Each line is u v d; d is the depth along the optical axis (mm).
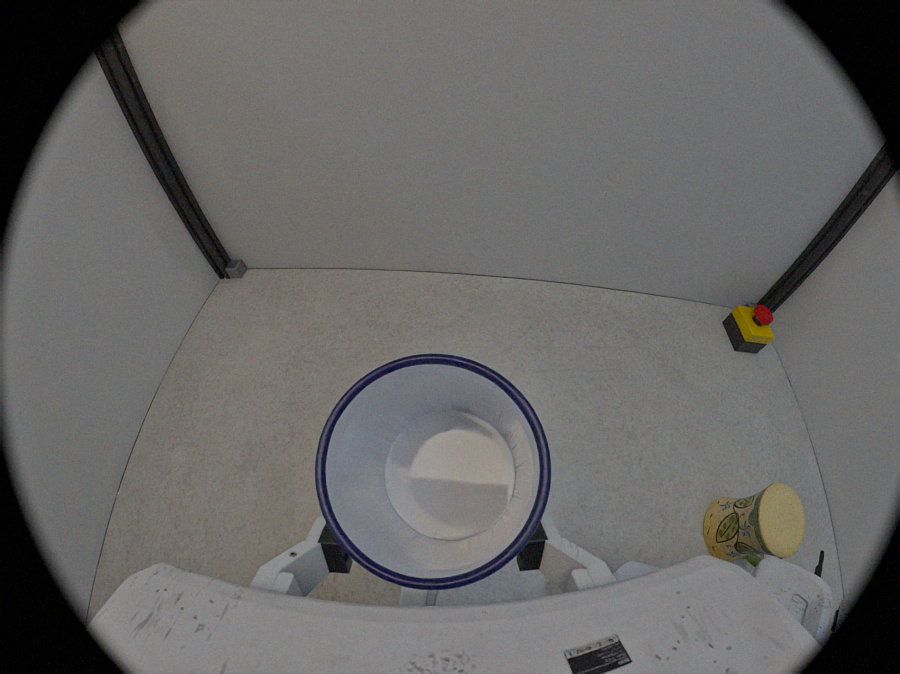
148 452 317
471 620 62
